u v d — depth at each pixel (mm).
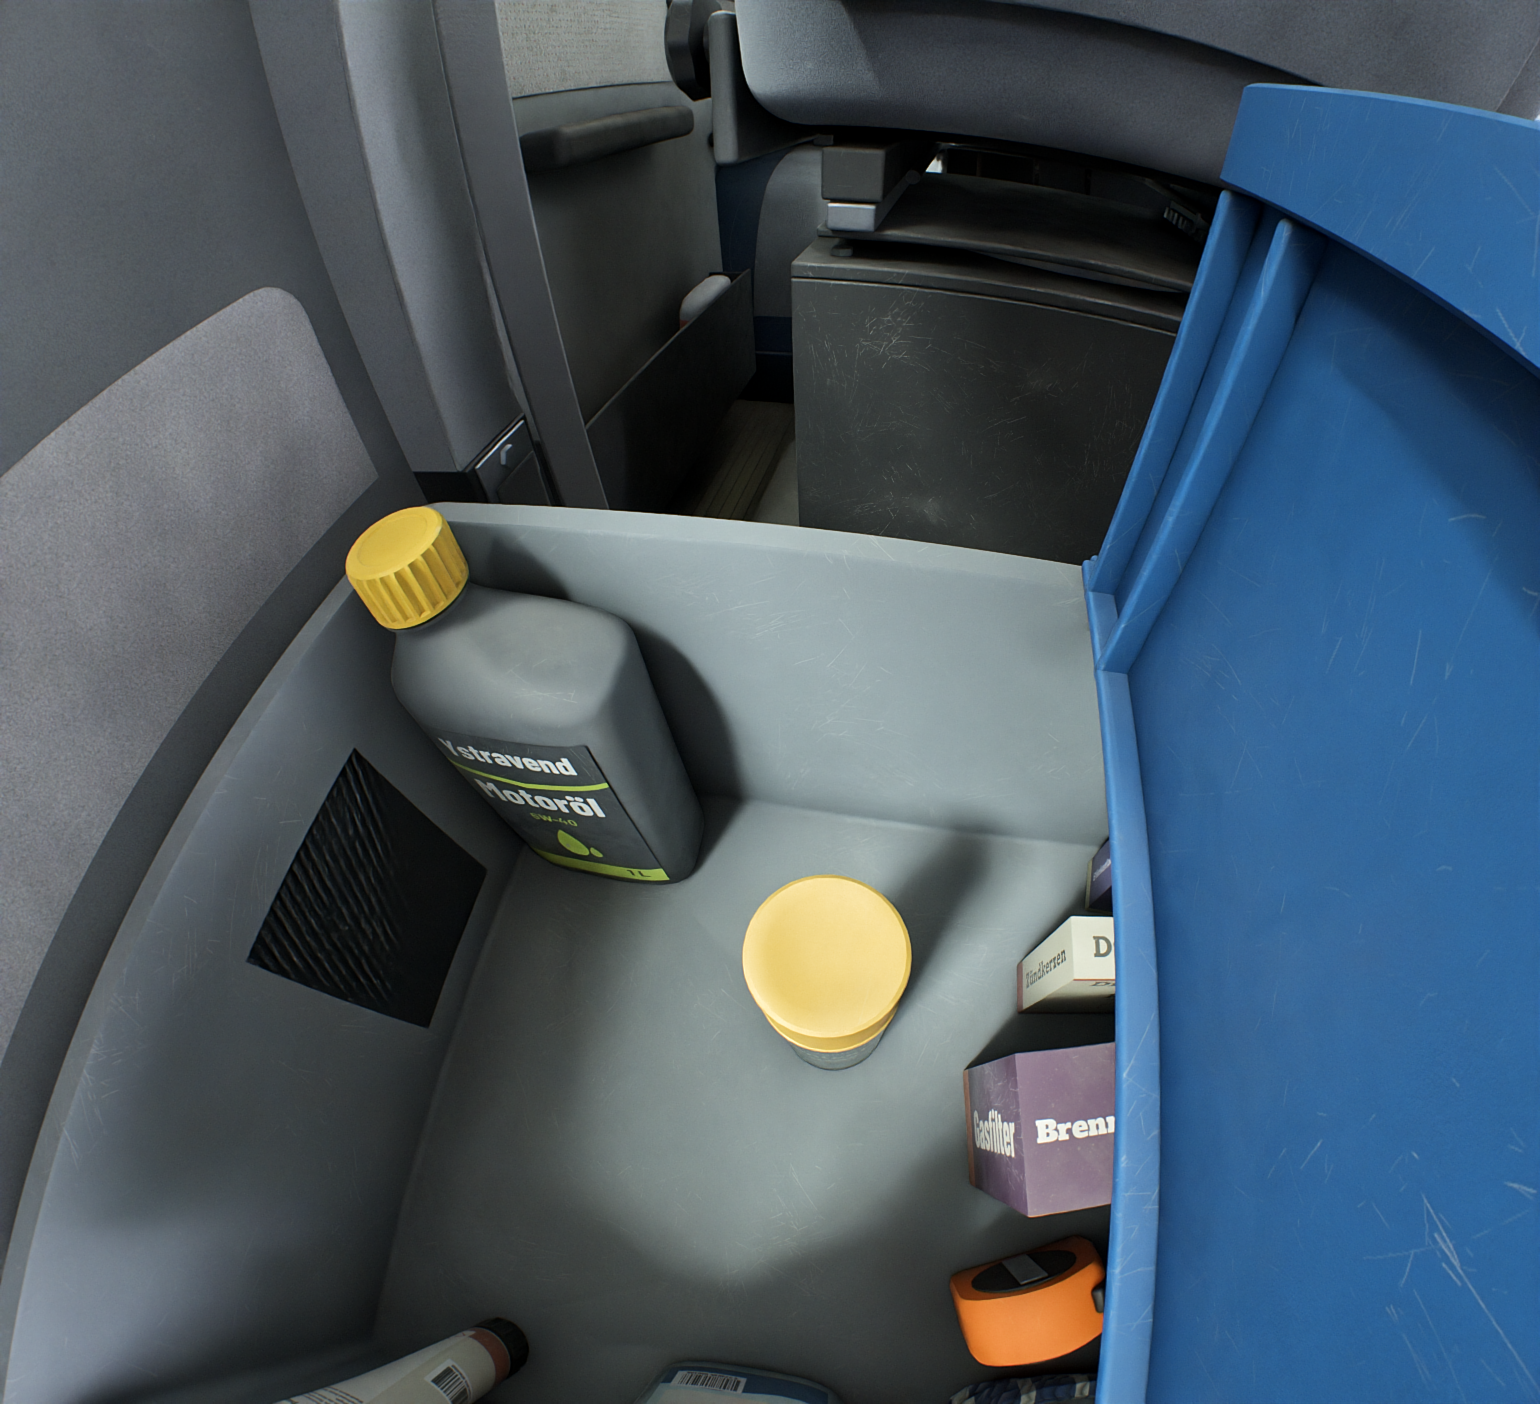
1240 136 90
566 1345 181
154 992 106
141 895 112
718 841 361
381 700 219
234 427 182
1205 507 131
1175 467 156
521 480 354
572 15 321
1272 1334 52
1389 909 62
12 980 87
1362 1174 51
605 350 565
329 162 164
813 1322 204
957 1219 239
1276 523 103
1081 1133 182
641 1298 203
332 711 191
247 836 151
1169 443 155
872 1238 232
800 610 240
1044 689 257
